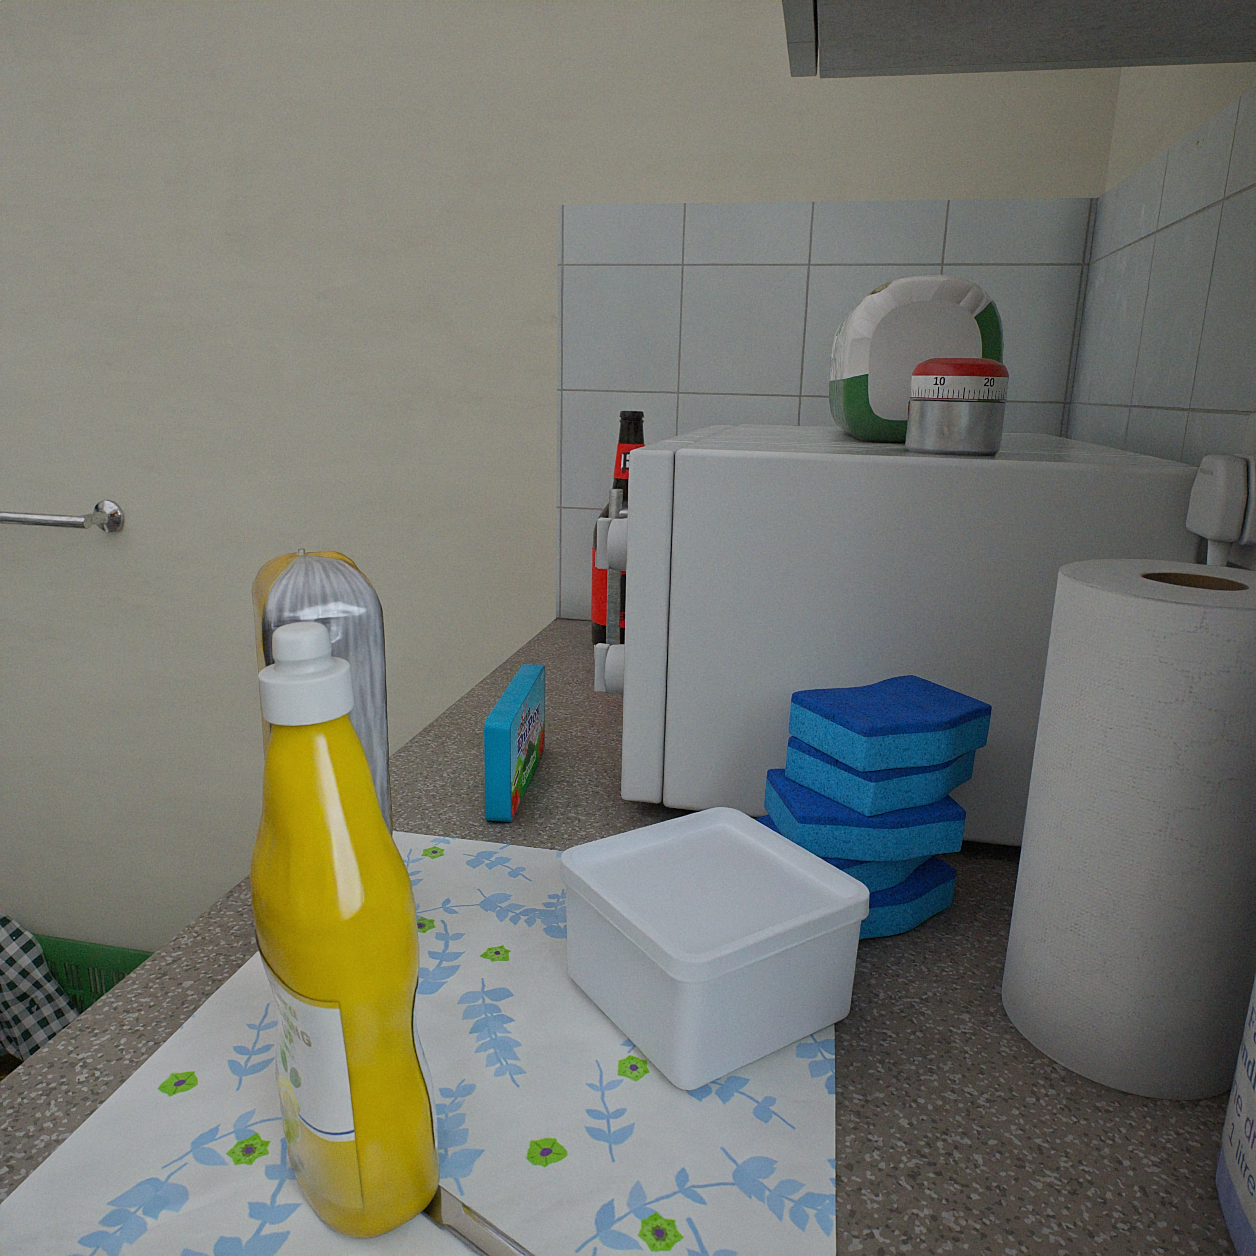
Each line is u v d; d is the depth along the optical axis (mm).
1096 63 617
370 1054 333
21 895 1603
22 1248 343
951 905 589
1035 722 616
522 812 702
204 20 1197
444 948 529
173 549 1385
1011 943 486
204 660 1419
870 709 534
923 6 532
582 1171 383
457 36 1139
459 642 1325
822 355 1131
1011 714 618
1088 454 663
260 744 1433
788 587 629
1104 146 1029
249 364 1293
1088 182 1040
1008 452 663
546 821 688
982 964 529
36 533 1428
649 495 634
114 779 1505
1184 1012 419
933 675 622
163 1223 355
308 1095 340
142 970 506
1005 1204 373
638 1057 447
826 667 636
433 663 1341
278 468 1320
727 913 449
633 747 680
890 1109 421
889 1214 367
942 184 1069
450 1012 476
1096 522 580
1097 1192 379
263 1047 448
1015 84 1032
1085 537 583
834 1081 435
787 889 472
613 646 721
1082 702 422
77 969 1616
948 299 706
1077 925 435
